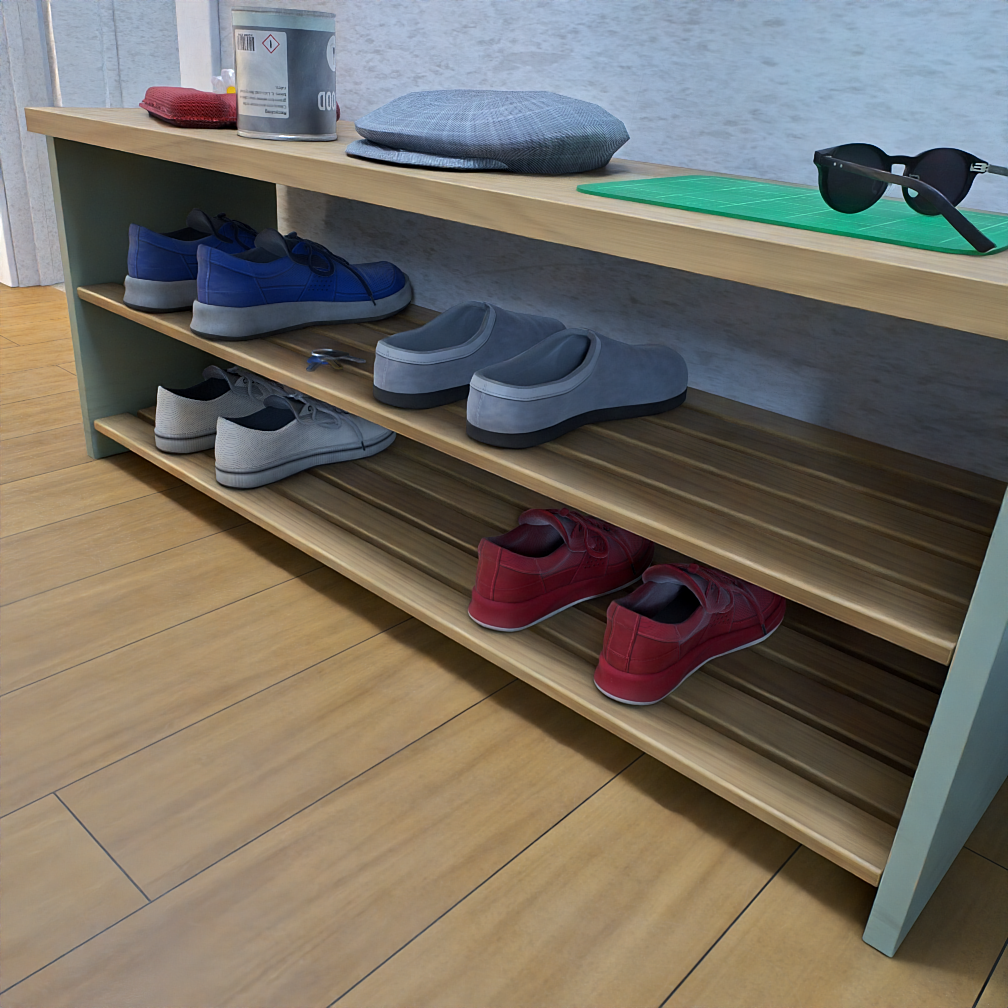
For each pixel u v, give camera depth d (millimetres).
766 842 741
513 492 1169
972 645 548
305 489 1139
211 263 1010
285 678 895
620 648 775
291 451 1159
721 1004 608
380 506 1123
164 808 733
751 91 894
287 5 1299
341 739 821
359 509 1099
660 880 700
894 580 643
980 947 661
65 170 1168
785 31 857
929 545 687
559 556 888
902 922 634
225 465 1110
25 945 615
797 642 898
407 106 845
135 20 2145
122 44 2140
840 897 695
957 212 543
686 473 779
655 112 967
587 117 791
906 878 621
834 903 690
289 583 1054
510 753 818
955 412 849
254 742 810
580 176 800
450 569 984
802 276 541
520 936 647
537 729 850
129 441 1245
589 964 630
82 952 613
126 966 606
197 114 992
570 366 932
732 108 911
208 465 1186
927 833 602
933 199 550
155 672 890
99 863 680
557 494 746
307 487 1145
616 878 699
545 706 881
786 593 629
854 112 836
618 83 987
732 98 908
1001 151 767
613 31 974
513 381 866
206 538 1137
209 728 823
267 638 953
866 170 591
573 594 924
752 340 965
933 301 496
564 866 706
